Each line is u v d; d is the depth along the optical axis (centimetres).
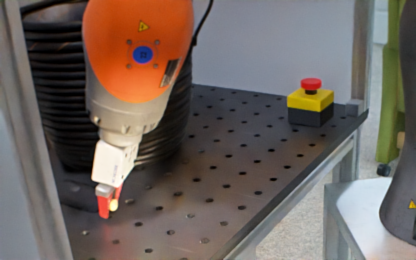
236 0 121.4
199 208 87.4
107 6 62.7
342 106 123.1
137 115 72.3
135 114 72.1
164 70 69.1
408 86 97.2
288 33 120.8
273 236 228.8
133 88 69.2
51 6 98.1
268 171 97.5
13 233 49.2
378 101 355.8
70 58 82.4
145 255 77.2
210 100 126.6
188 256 77.0
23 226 48.0
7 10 39.9
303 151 104.0
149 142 95.4
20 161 44.9
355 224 109.9
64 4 99.7
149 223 83.9
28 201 46.6
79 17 102.2
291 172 97.1
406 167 102.9
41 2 96.0
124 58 66.1
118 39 64.4
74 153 94.0
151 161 98.1
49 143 108.8
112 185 80.3
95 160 77.2
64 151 94.9
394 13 224.5
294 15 118.1
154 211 86.7
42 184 48.0
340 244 137.9
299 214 242.6
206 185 93.4
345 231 112.0
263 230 92.1
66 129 90.6
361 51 113.6
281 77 126.8
